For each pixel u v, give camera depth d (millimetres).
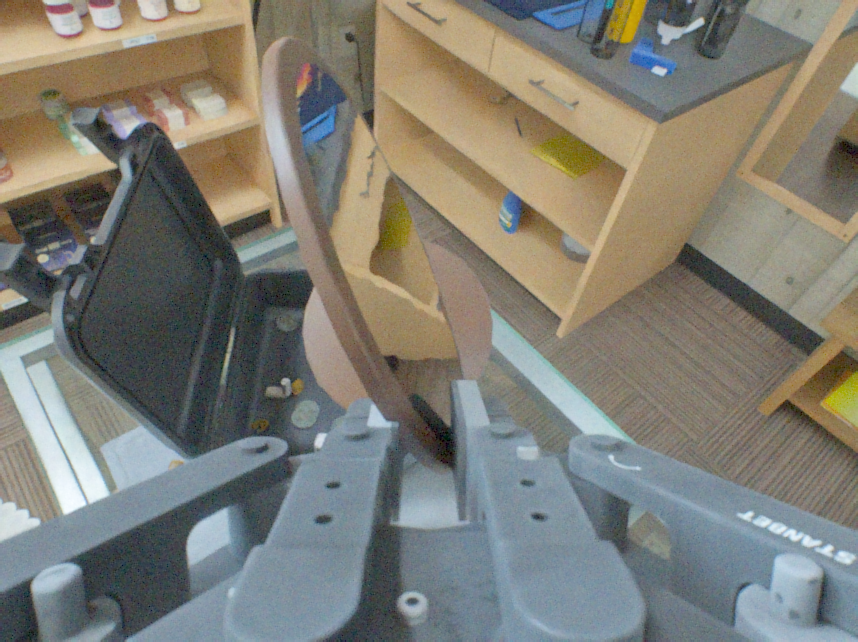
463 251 2244
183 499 85
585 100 1479
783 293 2050
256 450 100
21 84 1675
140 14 1534
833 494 1730
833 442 1851
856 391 1821
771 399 1841
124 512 81
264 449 102
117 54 1787
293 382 661
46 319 1837
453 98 2153
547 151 1984
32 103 1725
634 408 1854
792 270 1987
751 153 1894
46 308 386
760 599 74
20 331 1798
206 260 651
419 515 592
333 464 85
